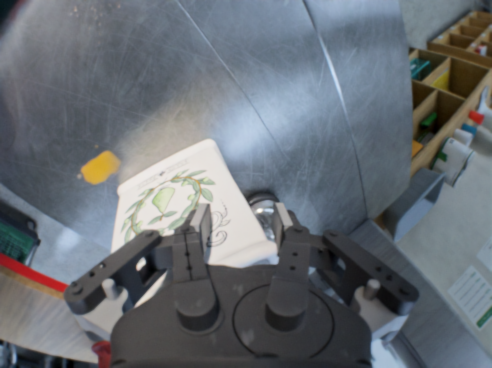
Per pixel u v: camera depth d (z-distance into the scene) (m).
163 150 0.247
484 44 0.923
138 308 0.058
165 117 0.225
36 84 0.142
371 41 0.248
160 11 0.157
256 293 0.069
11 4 0.082
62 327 0.321
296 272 0.070
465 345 0.246
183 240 0.099
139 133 0.223
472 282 0.674
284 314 0.050
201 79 0.214
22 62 0.122
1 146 0.151
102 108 0.190
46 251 1.190
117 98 0.191
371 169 0.430
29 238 0.915
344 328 0.052
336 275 0.101
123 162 0.234
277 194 0.363
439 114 1.056
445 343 0.279
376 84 0.299
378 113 0.340
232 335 0.052
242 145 0.283
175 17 0.166
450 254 0.825
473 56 0.960
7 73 0.118
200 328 0.051
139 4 0.145
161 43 0.177
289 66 0.239
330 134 0.328
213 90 0.227
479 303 0.597
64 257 1.286
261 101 0.255
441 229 0.924
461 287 0.702
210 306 0.053
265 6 0.185
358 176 0.425
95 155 0.215
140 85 0.194
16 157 0.168
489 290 0.591
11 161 0.167
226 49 0.203
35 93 0.147
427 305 0.355
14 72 0.123
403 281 0.066
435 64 1.173
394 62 0.284
